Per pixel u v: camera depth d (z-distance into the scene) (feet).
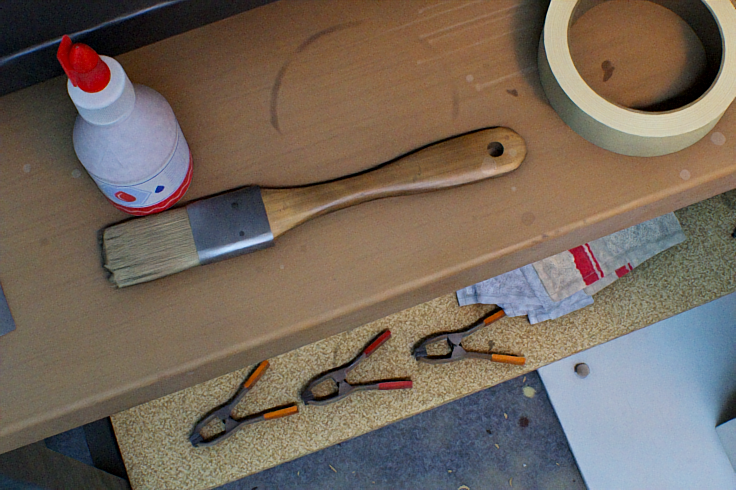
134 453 3.705
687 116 1.659
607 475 4.275
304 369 3.790
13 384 1.625
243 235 1.657
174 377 1.649
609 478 4.271
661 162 1.725
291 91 1.766
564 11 1.715
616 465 4.286
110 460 3.763
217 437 3.721
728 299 4.485
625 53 1.783
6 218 1.705
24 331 1.650
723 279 3.874
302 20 1.805
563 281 3.770
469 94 1.762
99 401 1.626
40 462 2.684
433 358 3.798
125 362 1.635
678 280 3.875
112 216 1.705
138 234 1.661
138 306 1.661
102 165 1.525
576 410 4.354
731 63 1.686
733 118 1.747
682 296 3.857
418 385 3.771
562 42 1.698
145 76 1.777
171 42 1.795
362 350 3.809
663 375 4.393
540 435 4.366
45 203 1.712
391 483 4.314
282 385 3.774
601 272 3.799
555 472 4.321
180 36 1.798
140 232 1.662
